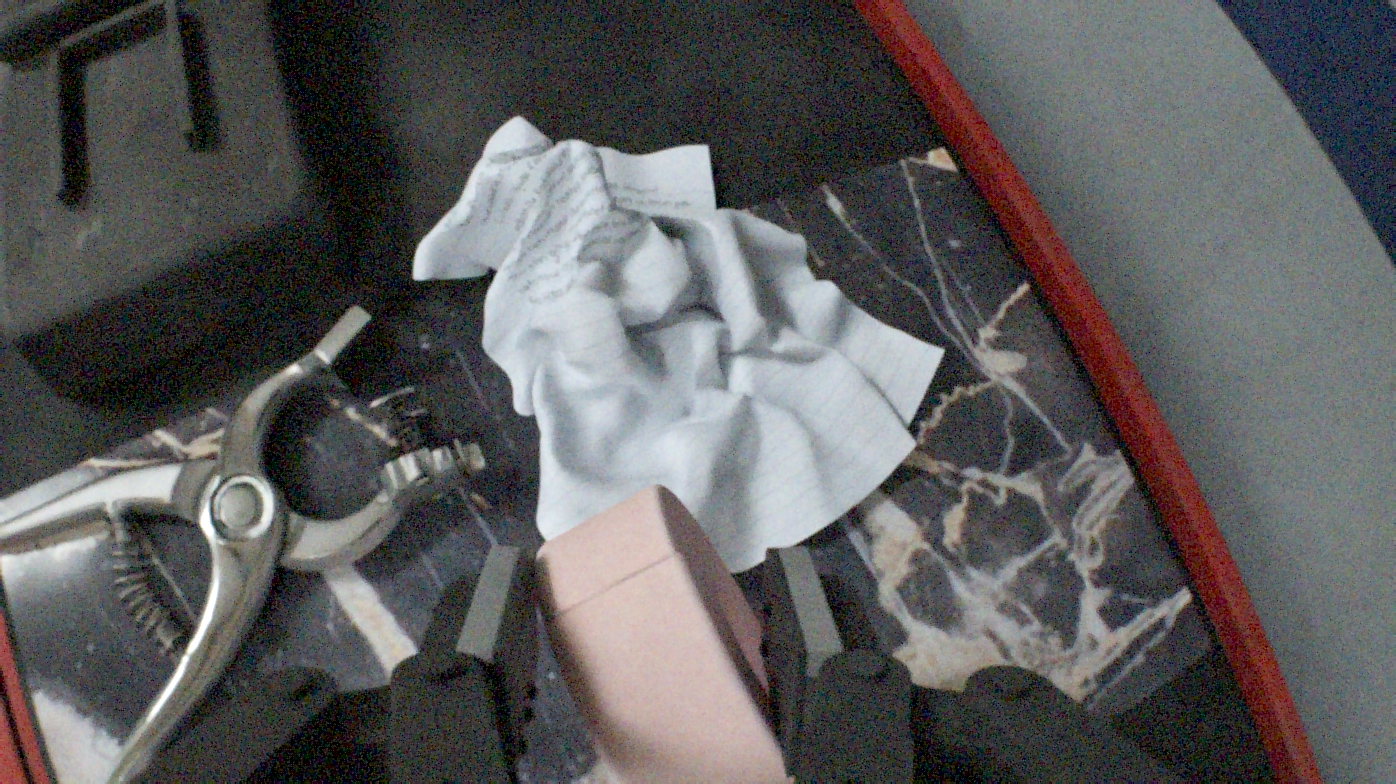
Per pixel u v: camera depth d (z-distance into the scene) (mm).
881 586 321
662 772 136
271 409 298
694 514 291
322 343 297
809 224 367
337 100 363
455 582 151
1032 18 373
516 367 314
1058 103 382
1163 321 372
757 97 387
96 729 265
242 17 309
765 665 159
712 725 136
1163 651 325
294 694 106
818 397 333
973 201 382
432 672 113
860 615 143
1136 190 358
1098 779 94
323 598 295
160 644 274
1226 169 306
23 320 258
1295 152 272
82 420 303
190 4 309
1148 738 313
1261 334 319
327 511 305
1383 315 258
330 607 294
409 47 376
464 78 373
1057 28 361
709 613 142
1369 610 298
